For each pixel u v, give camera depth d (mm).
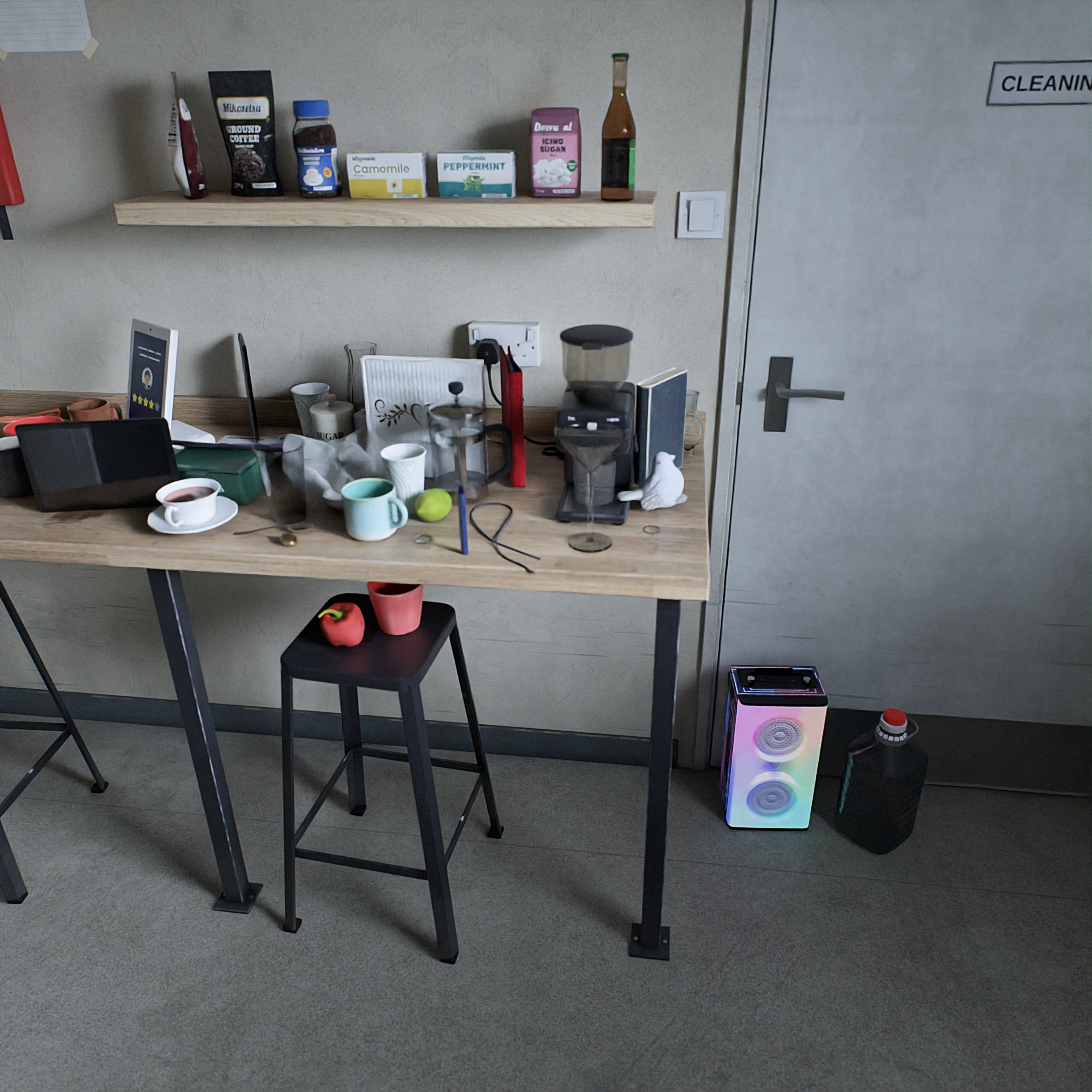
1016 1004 1750
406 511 1511
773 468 1967
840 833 2149
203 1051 1690
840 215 1723
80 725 2554
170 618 1657
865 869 2052
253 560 1514
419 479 1613
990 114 1615
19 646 2499
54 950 1892
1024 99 1596
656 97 1676
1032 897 1975
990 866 2054
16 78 1822
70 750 2459
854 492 1965
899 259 1743
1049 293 1733
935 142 1647
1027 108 1603
